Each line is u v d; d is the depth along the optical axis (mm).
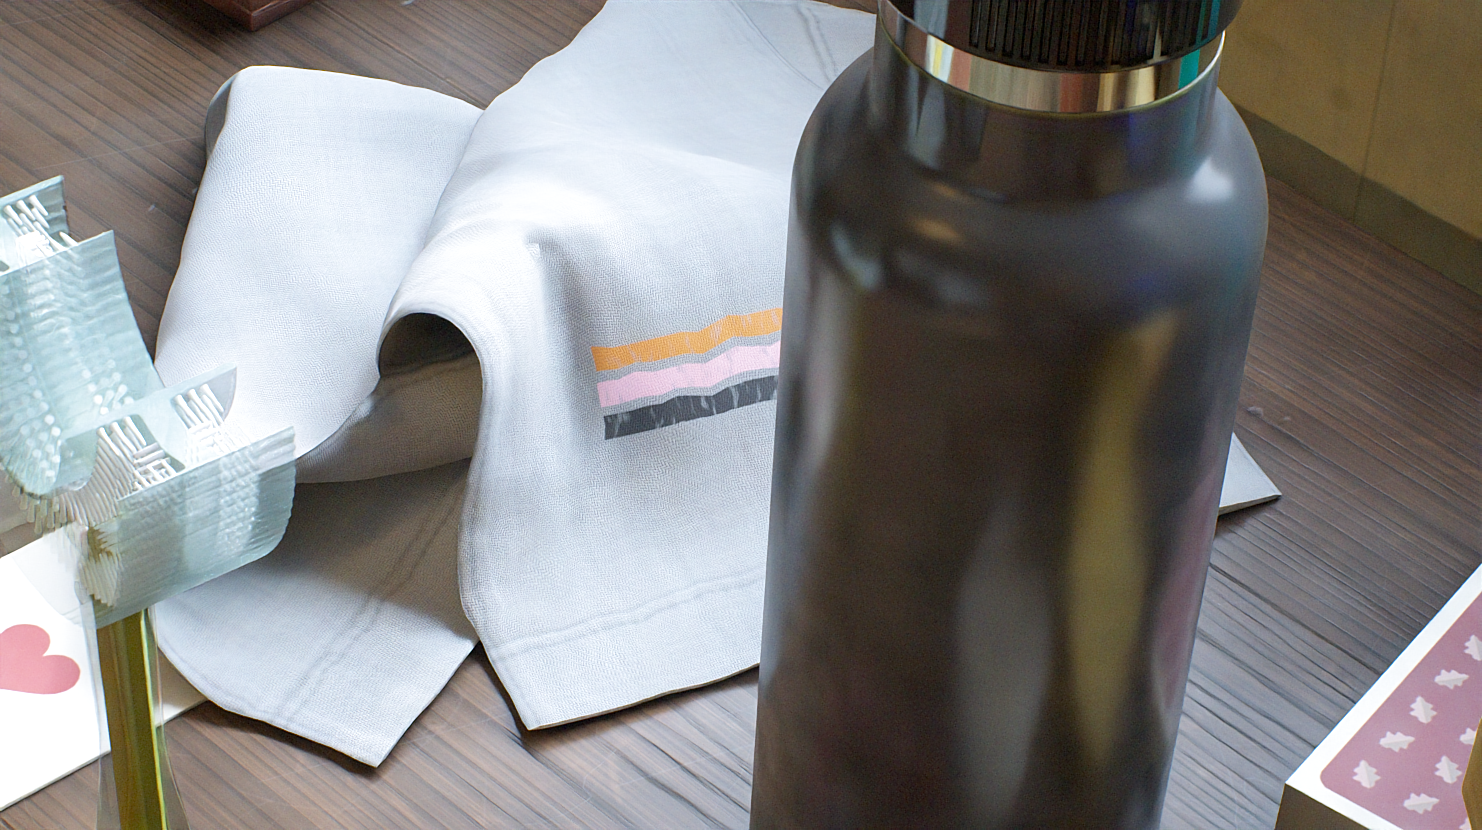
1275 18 958
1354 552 704
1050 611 537
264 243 732
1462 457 728
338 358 716
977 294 499
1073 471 518
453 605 679
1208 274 506
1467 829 627
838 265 512
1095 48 478
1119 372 506
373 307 725
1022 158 493
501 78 819
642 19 812
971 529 526
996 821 568
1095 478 520
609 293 696
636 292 697
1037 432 512
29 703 656
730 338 705
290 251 732
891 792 568
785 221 718
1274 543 705
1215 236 506
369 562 687
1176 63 489
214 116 787
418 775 648
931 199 501
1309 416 736
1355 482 720
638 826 640
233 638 667
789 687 575
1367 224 969
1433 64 923
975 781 561
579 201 704
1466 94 919
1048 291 497
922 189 502
